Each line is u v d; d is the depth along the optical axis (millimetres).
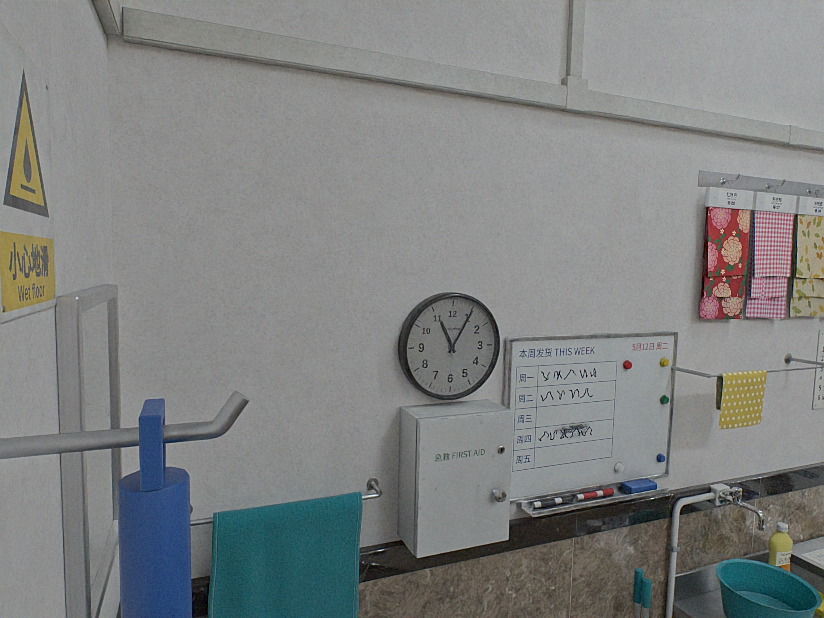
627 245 1593
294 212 1220
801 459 1996
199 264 1154
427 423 1250
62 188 681
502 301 1448
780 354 1898
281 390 1245
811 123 1852
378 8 1251
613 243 1573
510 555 1508
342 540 1243
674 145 1628
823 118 1873
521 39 1399
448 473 1283
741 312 1755
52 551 613
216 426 222
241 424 1217
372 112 1267
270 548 1179
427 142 1326
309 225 1235
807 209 1827
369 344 1316
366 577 1336
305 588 1217
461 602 1461
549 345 1500
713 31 1646
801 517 1995
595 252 1551
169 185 1119
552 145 1464
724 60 1674
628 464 1651
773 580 1728
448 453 1278
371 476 1349
